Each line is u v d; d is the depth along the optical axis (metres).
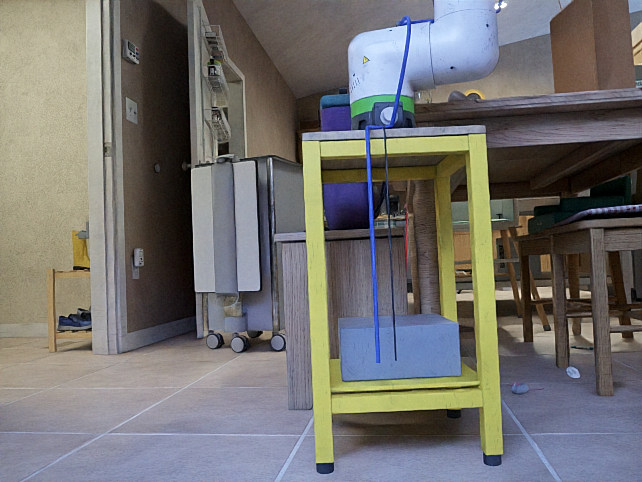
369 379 1.028
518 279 3.368
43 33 3.436
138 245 2.766
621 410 1.256
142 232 2.816
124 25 2.721
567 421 1.196
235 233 2.388
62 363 2.296
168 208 3.150
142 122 2.874
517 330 2.719
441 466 0.972
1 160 3.443
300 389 1.404
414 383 0.989
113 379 1.907
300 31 5.485
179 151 3.350
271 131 5.861
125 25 2.731
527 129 1.332
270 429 1.244
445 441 1.107
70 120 3.383
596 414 1.236
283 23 5.239
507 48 7.093
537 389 1.483
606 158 2.002
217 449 1.119
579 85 1.383
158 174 3.039
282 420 1.314
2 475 1.007
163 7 3.204
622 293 2.305
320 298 0.974
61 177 3.377
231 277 2.376
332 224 1.458
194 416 1.381
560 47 1.460
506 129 1.339
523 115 1.334
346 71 6.857
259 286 2.338
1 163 3.442
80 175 3.358
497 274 3.194
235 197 2.395
